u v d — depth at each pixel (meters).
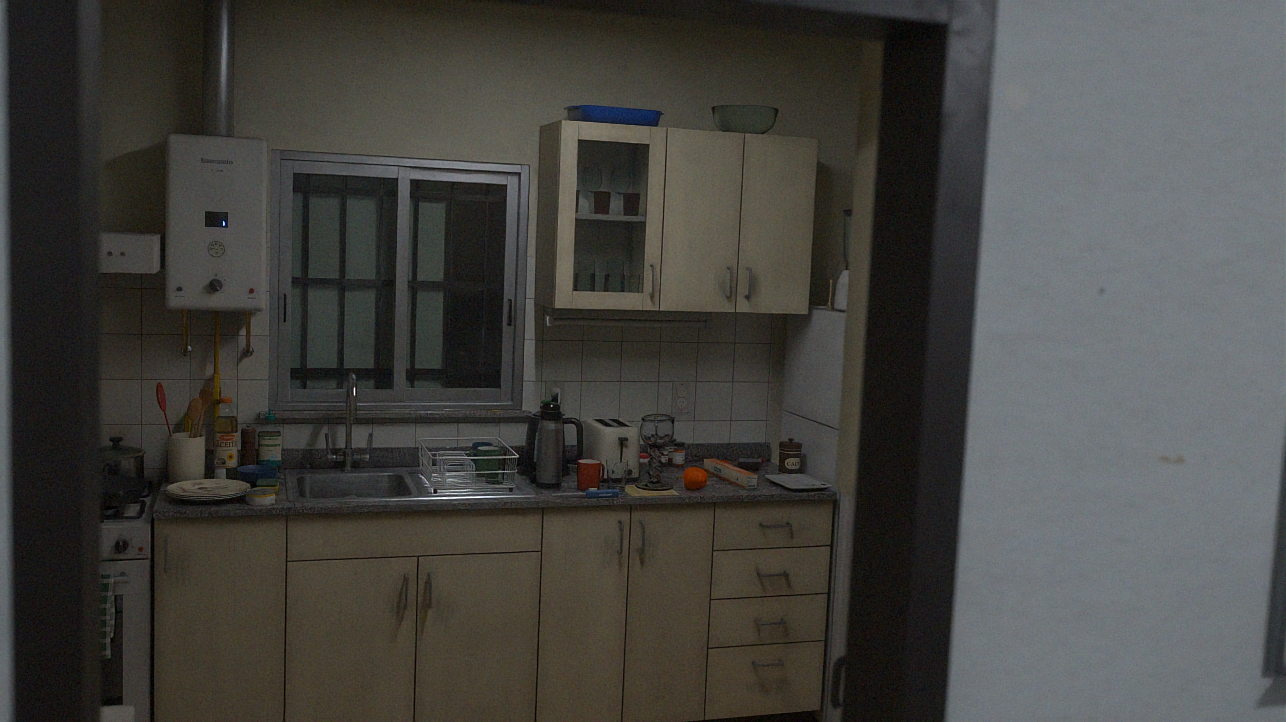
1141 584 1.608
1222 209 1.580
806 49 4.648
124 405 4.044
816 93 4.681
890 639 1.541
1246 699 1.686
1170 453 1.598
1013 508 1.533
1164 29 1.521
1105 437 1.564
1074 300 1.526
